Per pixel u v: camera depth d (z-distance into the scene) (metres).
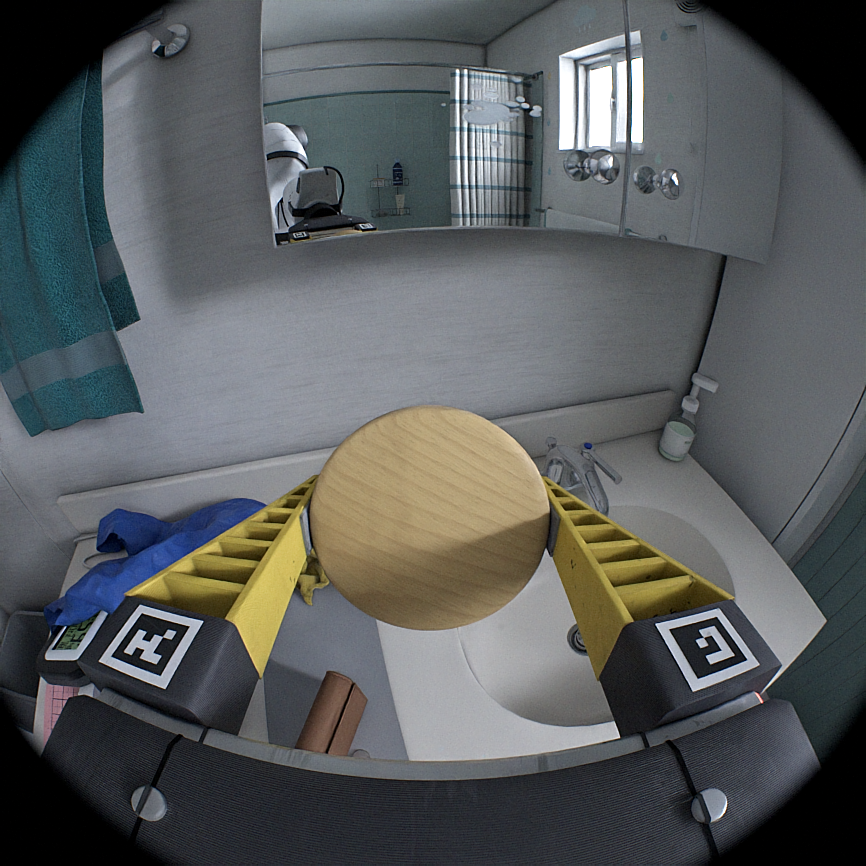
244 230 0.355
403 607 0.114
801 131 0.243
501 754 0.296
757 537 0.480
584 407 0.633
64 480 0.447
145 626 0.055
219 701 0.050
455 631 0.422
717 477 0.645
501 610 0.573
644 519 0.578
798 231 0.343
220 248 0.358
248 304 0.409
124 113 0.211
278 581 0.087
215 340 0.421
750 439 0.550
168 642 0.053
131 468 0.482
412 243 0.420
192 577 0.073
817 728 0.483
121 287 0.291
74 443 0.422
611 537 0.100
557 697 0.452
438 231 0.418
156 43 0.165
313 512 0.109
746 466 0.566
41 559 0.519
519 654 0.516
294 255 0.391
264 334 0.437
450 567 0.112
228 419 0.490
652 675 0.050
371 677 0.368
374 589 0.113
